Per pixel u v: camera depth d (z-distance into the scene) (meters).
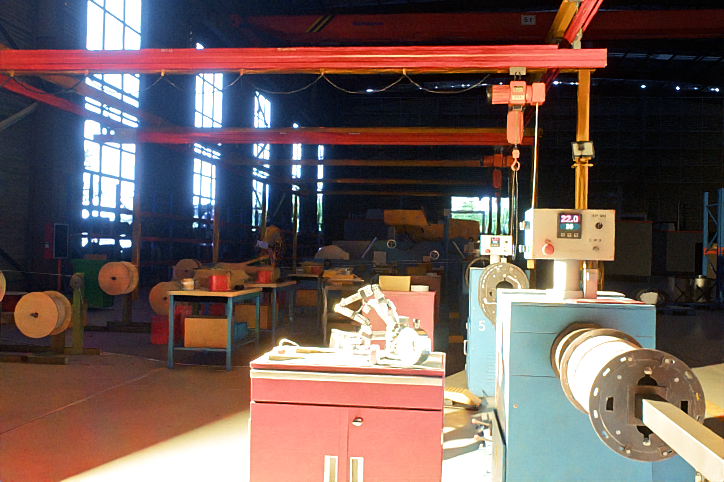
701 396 1.635
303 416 2.698
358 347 2.894
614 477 2.395
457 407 6.065
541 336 2.427
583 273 2.627
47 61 8.700
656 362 1.644
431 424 2.644
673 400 1.639
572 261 2.629
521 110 8.213
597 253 2.554
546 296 2.769
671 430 1.379
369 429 2.669
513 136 8.205
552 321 2.423
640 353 1.651
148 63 8.548
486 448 4.832
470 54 8.121
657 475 2.438
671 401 1.640
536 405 2.426
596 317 2.407
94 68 8.625
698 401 1.636
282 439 2.706
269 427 2.712
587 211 2.560
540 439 2.424
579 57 7.995
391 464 2.659
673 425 1.368
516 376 2.435
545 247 2.539
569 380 2.046
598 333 2.078
